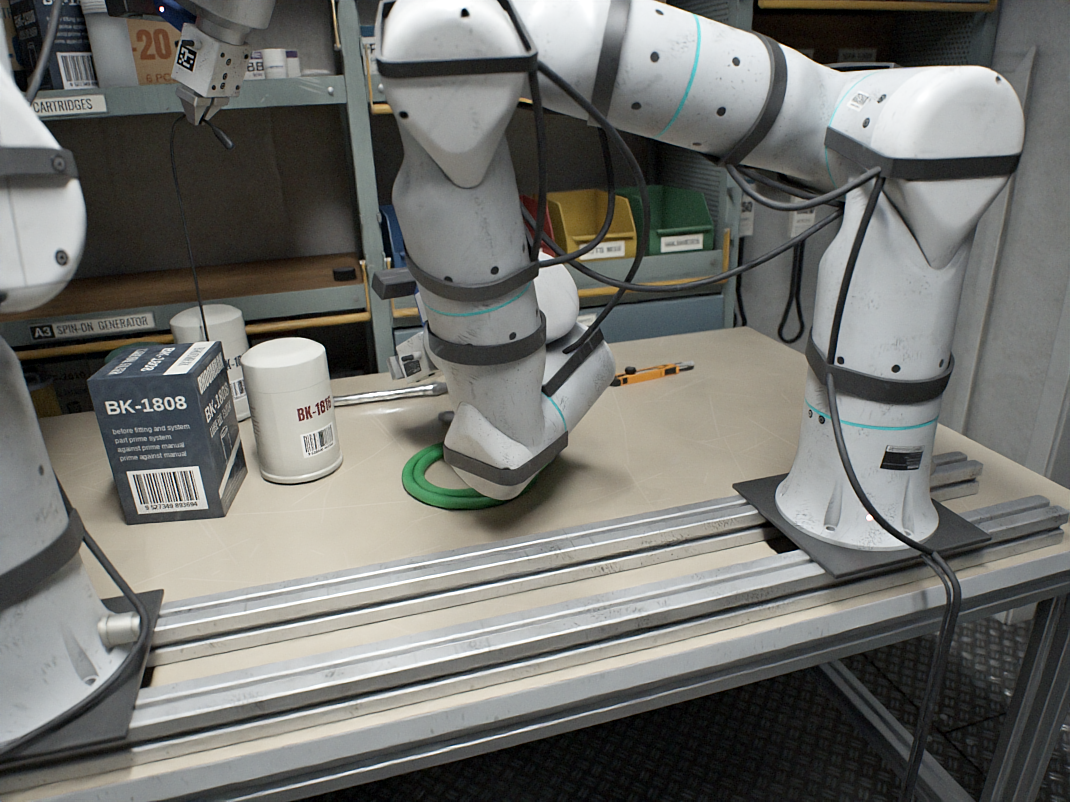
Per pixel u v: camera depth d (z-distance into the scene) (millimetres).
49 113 1134
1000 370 1661
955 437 1013
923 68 582
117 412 823
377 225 1335
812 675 1364
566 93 531
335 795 1377
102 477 997
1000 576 739
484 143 531
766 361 1324
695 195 1581
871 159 576
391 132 1675
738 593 658
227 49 856
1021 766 921
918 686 1569
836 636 714
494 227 592
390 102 507
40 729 510
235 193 1633
